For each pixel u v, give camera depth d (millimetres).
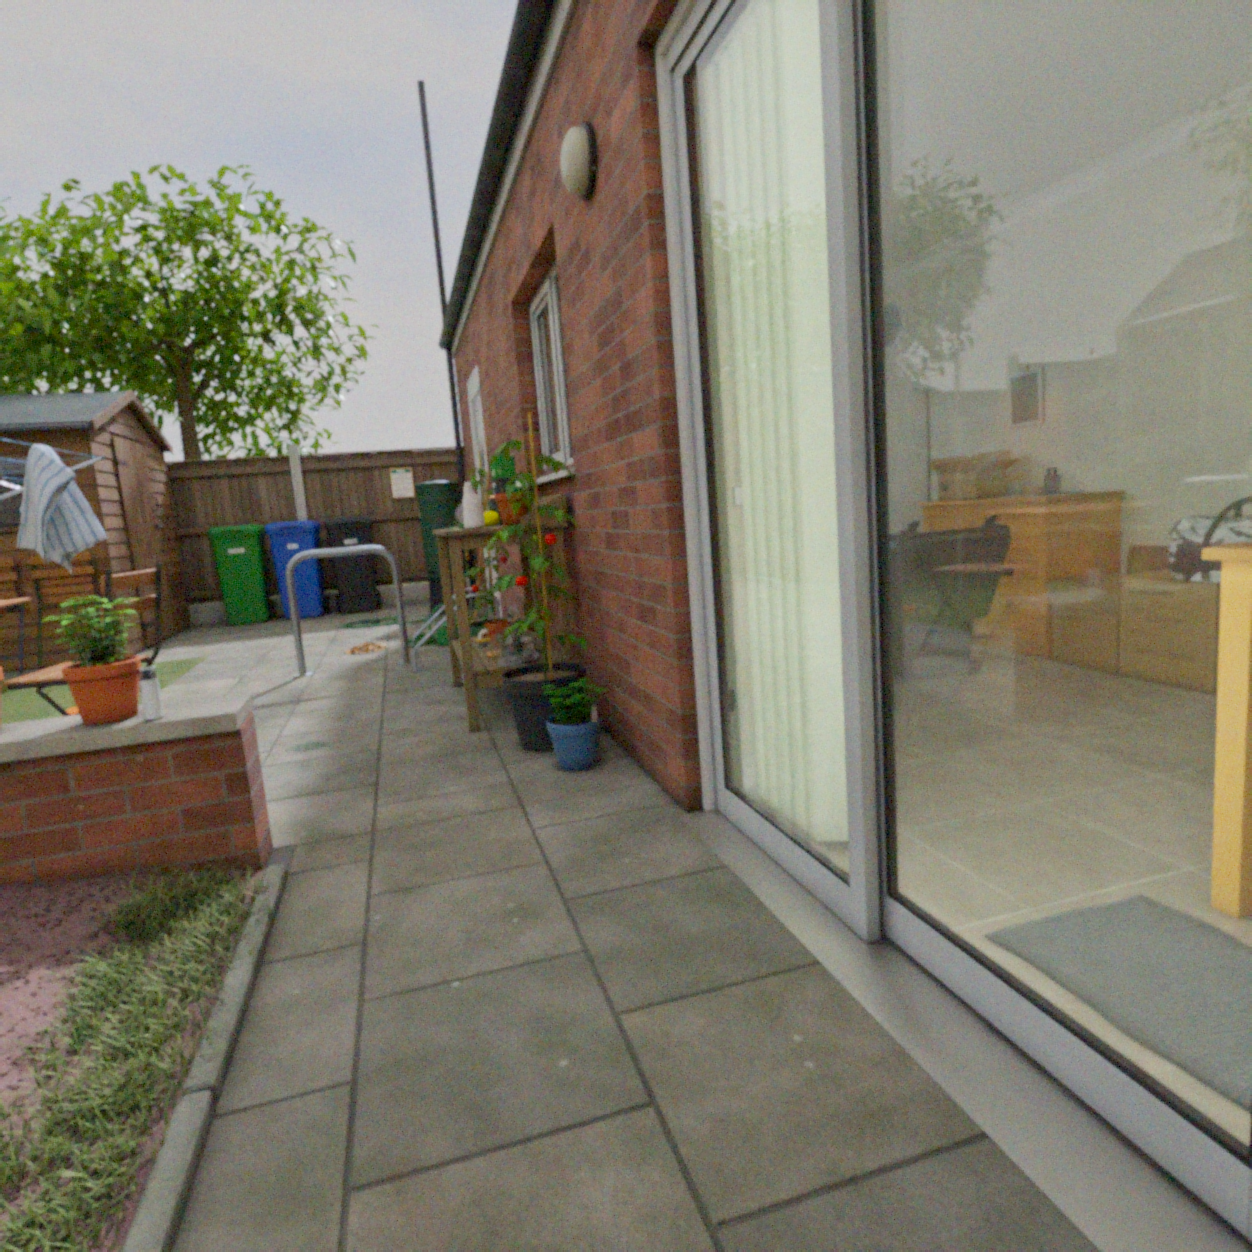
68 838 1949
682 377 2119
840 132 1341
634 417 2374
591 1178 1067
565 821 2302
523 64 2946
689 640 2248
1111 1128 1077
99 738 1920
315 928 1795
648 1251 957
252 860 2077
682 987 1473
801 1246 948
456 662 4271
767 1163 1069
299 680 4812
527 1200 1041
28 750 1881
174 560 7911
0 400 6485
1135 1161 1022
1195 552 3048
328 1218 1035
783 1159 1074
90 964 1573
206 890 1867
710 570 2127
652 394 2193
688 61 1899
